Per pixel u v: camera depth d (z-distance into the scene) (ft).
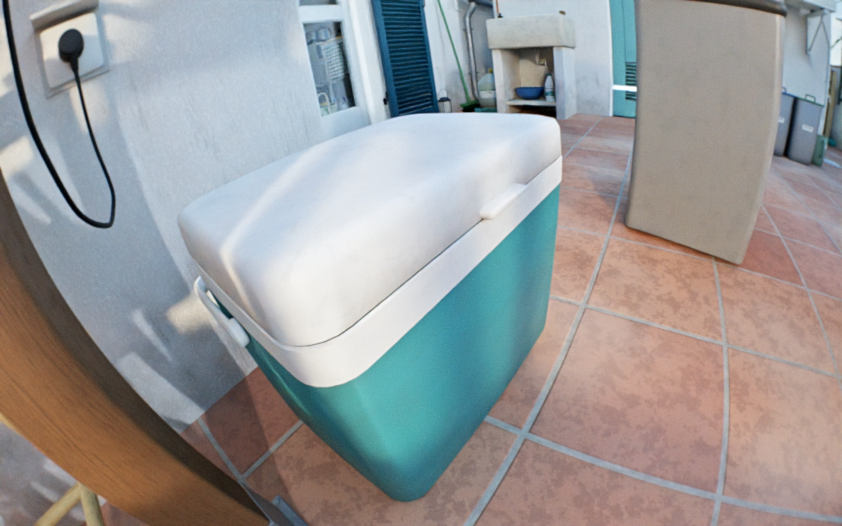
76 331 0.429
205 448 1.387
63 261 0.852
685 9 1.350
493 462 1.260
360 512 1.125
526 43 6.459
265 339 0.652
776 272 1.806
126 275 1.138
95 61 0.721
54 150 0.714
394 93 7.105
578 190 3.478
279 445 1.419
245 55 1.345
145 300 1.241
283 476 1.273
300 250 0.527
